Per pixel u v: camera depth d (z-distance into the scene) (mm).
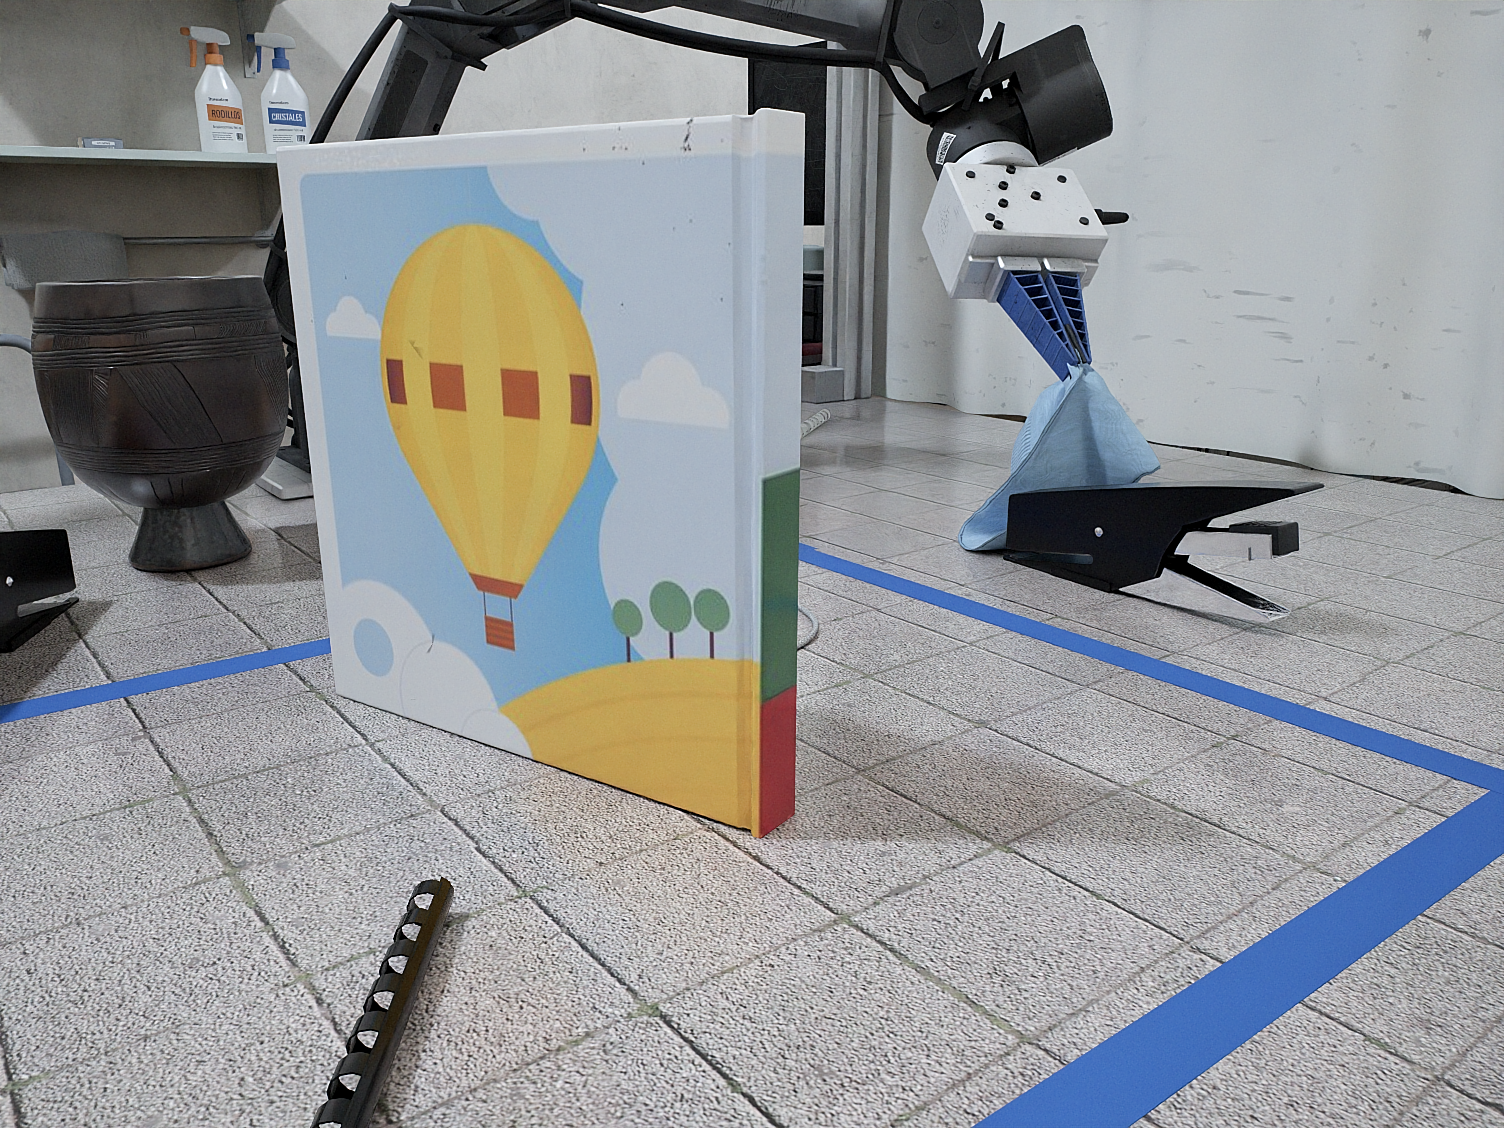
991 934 324
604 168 347
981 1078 269
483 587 420
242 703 481
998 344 1173
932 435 1076
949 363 1244
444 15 777
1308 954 314
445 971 308
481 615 424
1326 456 915
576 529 387
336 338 434
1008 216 713
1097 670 513
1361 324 878
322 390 446
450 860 362
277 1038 283
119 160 2265
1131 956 314
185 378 609
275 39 2418
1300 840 372
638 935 324
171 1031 286
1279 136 923
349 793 405
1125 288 1052
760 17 779
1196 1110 259
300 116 2462
